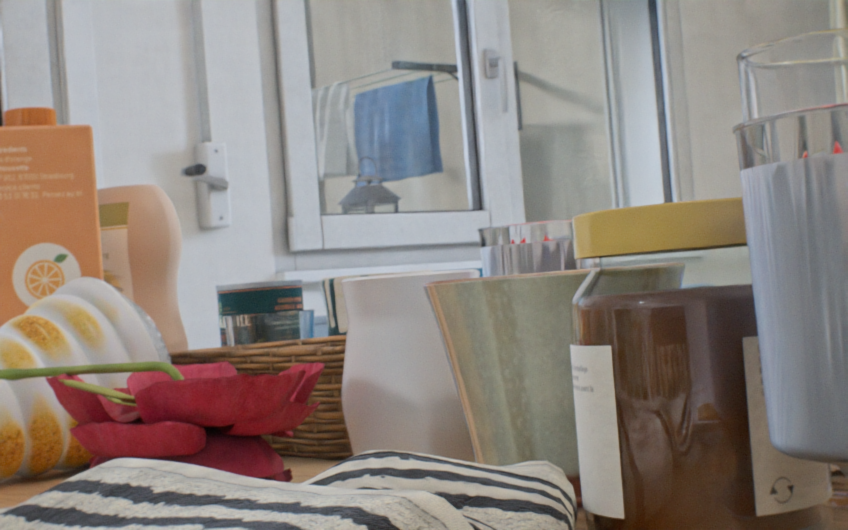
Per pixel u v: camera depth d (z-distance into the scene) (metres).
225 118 2.800
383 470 0.422
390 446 0.611
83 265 0.895
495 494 0.411
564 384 0.505
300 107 2.900
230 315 1.039
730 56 3.897
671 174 3.727
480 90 3.240
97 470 0.424
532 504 0.407
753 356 0.405
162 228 0.980
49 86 2.537
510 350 0.508
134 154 2.661
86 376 0.732
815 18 3.786
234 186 2.803
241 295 1.034
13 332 0.744
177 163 2.721
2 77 2.491
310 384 0.579
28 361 0.723
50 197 0.889
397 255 3.073
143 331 0.750
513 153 3.326
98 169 2.596
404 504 0.319
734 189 3.870
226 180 2.718
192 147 2.745
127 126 2.655
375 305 0.612
